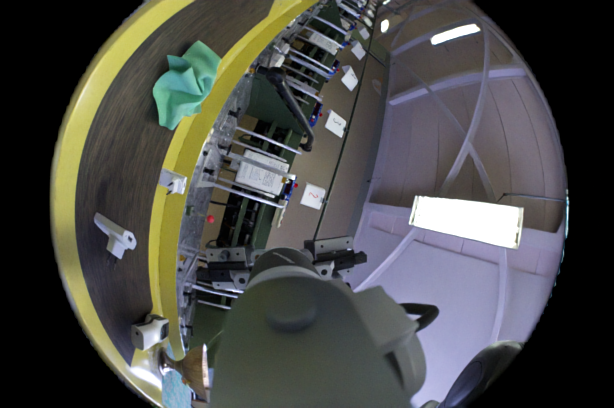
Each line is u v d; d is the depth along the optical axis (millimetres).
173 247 315
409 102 2268
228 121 477
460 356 470
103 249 77
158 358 140
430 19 1268
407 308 63
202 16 78
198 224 548
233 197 1050
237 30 203
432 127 1785
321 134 2134
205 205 605
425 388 469
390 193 2336
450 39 874
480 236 841
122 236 87
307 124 782
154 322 162
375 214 2503
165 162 250
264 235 917
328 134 2179
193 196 389
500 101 618
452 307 926
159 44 58
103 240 79
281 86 496
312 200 1176
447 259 1239
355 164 2421
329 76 716
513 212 530
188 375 154
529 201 408
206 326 598
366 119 2454
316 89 953
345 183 2372
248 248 191
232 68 323
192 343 427
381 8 3947
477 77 836
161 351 177
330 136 2195
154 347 152
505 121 635
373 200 2595
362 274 2247
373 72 2481
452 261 1174
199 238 627
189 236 437
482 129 1007
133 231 166
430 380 518
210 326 615
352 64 2251
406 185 2090
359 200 2534
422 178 1856
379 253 2144
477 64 749
